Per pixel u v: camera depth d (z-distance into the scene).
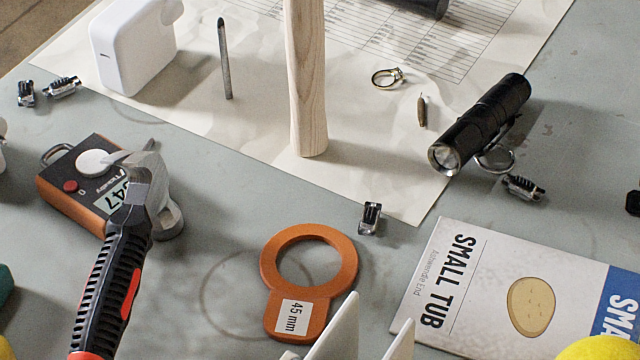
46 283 0.675
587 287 0.657
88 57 0.835
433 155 0.717
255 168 0.744
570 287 0.658
